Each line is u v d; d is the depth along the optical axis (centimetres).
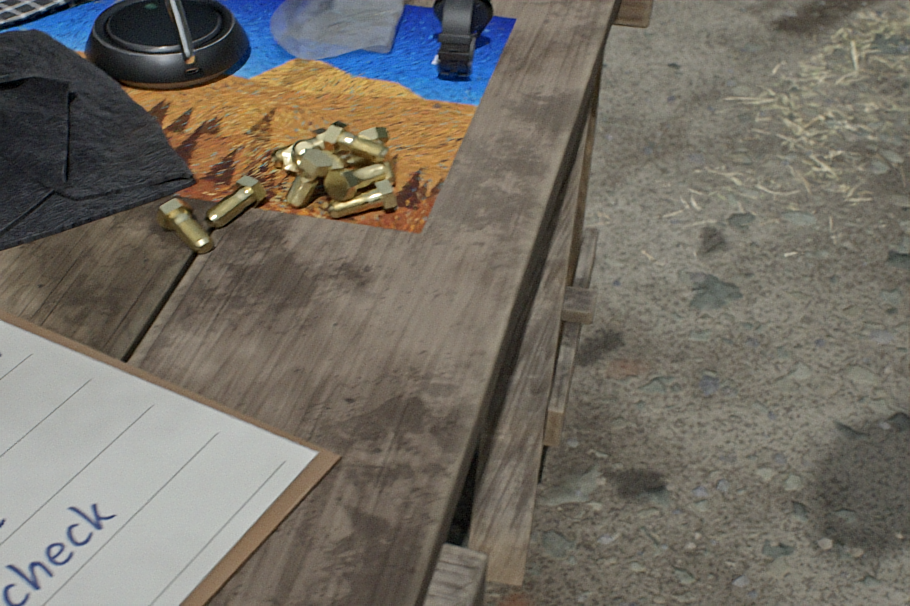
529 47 96.4
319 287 74.3
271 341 70.7
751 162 224.1
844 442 173.1
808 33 260.5
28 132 80.4
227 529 59.9
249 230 78.3
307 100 89.8
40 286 73.8
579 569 155.7
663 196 215.7
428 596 61.6
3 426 64.6
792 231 209.1
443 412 66.8
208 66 89.9
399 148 85.5
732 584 154.6
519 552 150.9
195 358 69.5
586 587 153.7
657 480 167.0
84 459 63.0
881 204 215.5
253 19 98.6
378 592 58.0
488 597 152.2
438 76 92.8
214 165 83.5
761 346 187.5
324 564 59.1
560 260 129.6
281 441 64.3
